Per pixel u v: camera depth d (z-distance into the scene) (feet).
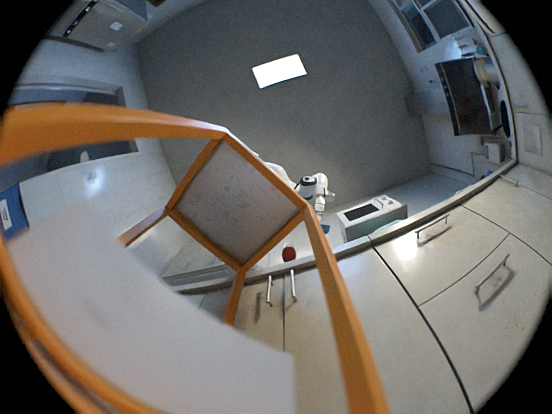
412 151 7.186
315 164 7.621
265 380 0.372
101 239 0.339
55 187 2.188
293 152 7.493
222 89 6.669
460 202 1.879
